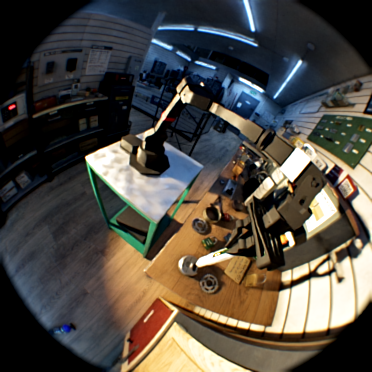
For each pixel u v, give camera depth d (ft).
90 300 1.498
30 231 1.362
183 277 1.041
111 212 3.623
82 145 3.881
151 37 3.151
